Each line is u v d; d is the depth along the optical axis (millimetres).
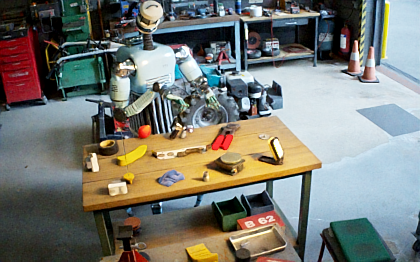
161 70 2653
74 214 3164
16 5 5189
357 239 2061
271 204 2602
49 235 2943
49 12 4806
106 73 5922
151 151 2283
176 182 2050
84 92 5391
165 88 2484
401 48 6780
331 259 2600
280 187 3360
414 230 2765
